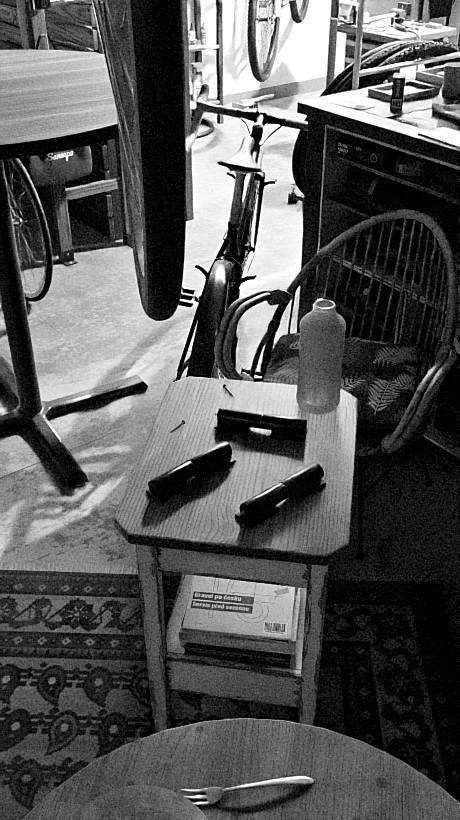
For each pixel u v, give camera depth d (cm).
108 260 385.9
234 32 586.2
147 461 147.7
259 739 94.0
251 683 156.8
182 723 180.0
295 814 86.7
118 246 399.6
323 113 247.4
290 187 467.9
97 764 91.6
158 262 53.7
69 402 279.6
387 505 240.1
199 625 157.8
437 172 233.2
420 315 257.4
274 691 157.0
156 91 42.6
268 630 156.7
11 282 245.8
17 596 211.1
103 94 212.3
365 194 254.5
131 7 40.2
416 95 255.3
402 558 222.1
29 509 239.8
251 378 225.8
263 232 412.9
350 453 149.2
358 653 195.3
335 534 131.6
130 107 94.4
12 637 200.1
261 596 163.8
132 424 275.1
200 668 156.8
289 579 139.5
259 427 153.7
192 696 185.7
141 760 92.0
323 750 92.8
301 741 93.8
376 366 214.9
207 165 501.8
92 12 346.1
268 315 339.0
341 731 178.1
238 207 223.5
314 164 261.3
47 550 225.7
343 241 227.1
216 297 200.4
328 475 144.0
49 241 313.5
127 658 194.6
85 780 90.0
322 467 145.9
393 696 185.3
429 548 225.2
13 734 178.0
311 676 151.6
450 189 228.4
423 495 243.7
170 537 131.3
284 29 610.6
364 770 90.8
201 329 195.6
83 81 224.5
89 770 91.0
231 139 546.8
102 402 286.2
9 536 230.4
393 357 219.4
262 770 90.9
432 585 213.2
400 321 255.0
